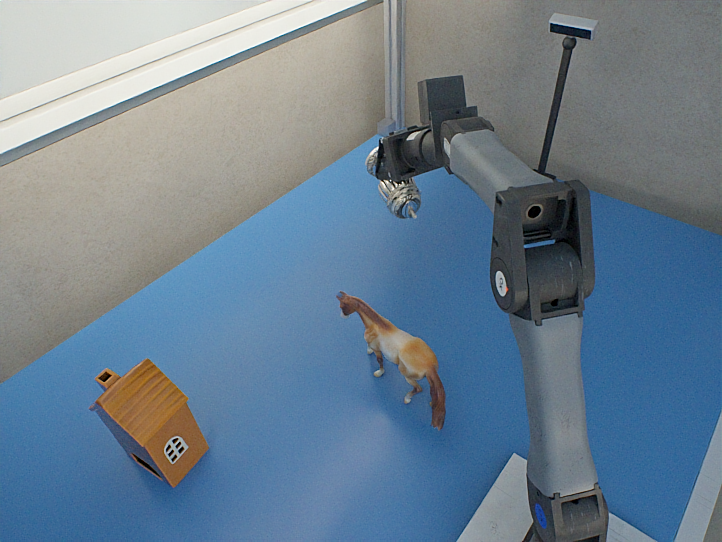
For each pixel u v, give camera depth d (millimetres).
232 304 996
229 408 829
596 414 793
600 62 1138
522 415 797
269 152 1269
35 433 808
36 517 712
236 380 867
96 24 859
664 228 1107
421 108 750
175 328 958
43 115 826
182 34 979
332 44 1278
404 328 935
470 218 1159
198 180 1138
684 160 1139
